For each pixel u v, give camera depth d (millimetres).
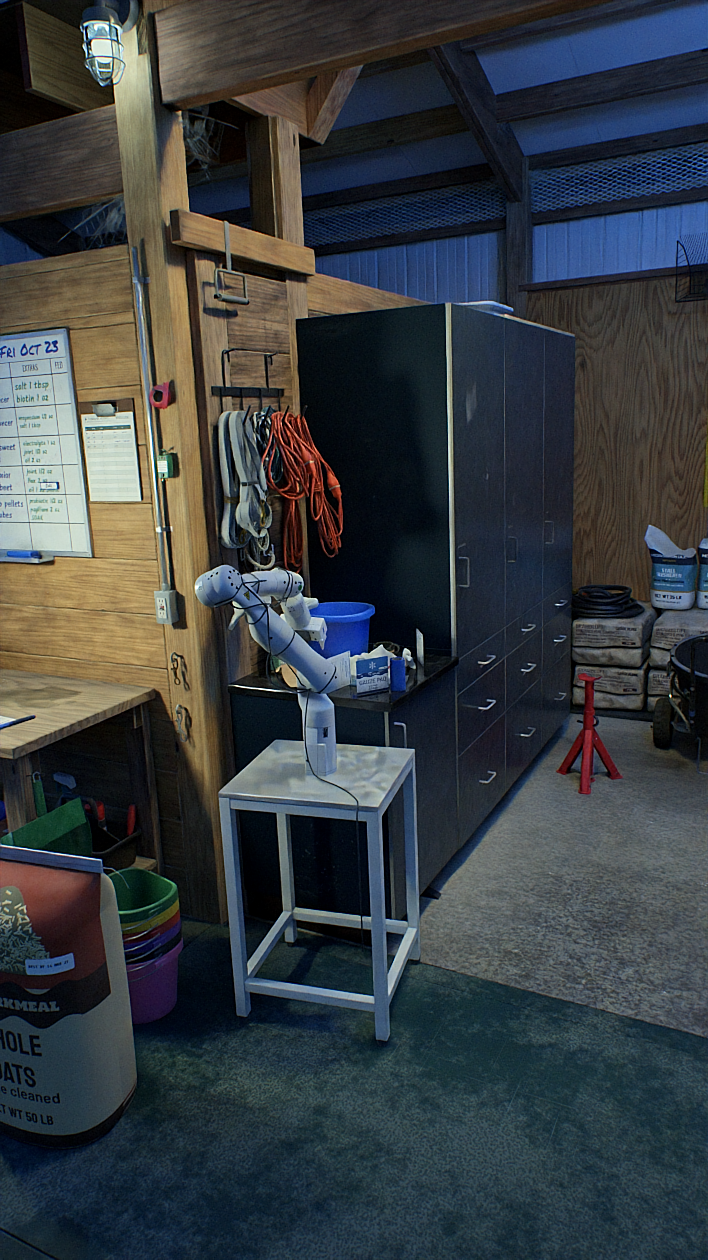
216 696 2963
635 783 4122
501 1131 2143
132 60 2495
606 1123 2153
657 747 4553
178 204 2623
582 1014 2549
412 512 3120
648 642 5116
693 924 2971
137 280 2613
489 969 2776
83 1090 2108
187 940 3007
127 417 2776
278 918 2869
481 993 2662
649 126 5172
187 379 2715
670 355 5388
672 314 5333
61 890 2053
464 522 3146
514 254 5681
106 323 2741
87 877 2070
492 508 3411
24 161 2788
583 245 5645
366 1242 1867
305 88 3200
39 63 2688
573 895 3183
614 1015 2539
